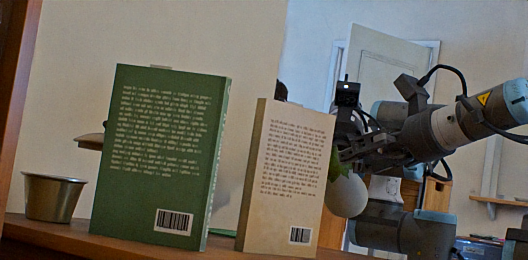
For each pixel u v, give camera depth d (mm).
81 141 936
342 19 5916
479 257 4553
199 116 878
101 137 938
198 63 1424
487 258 4524
